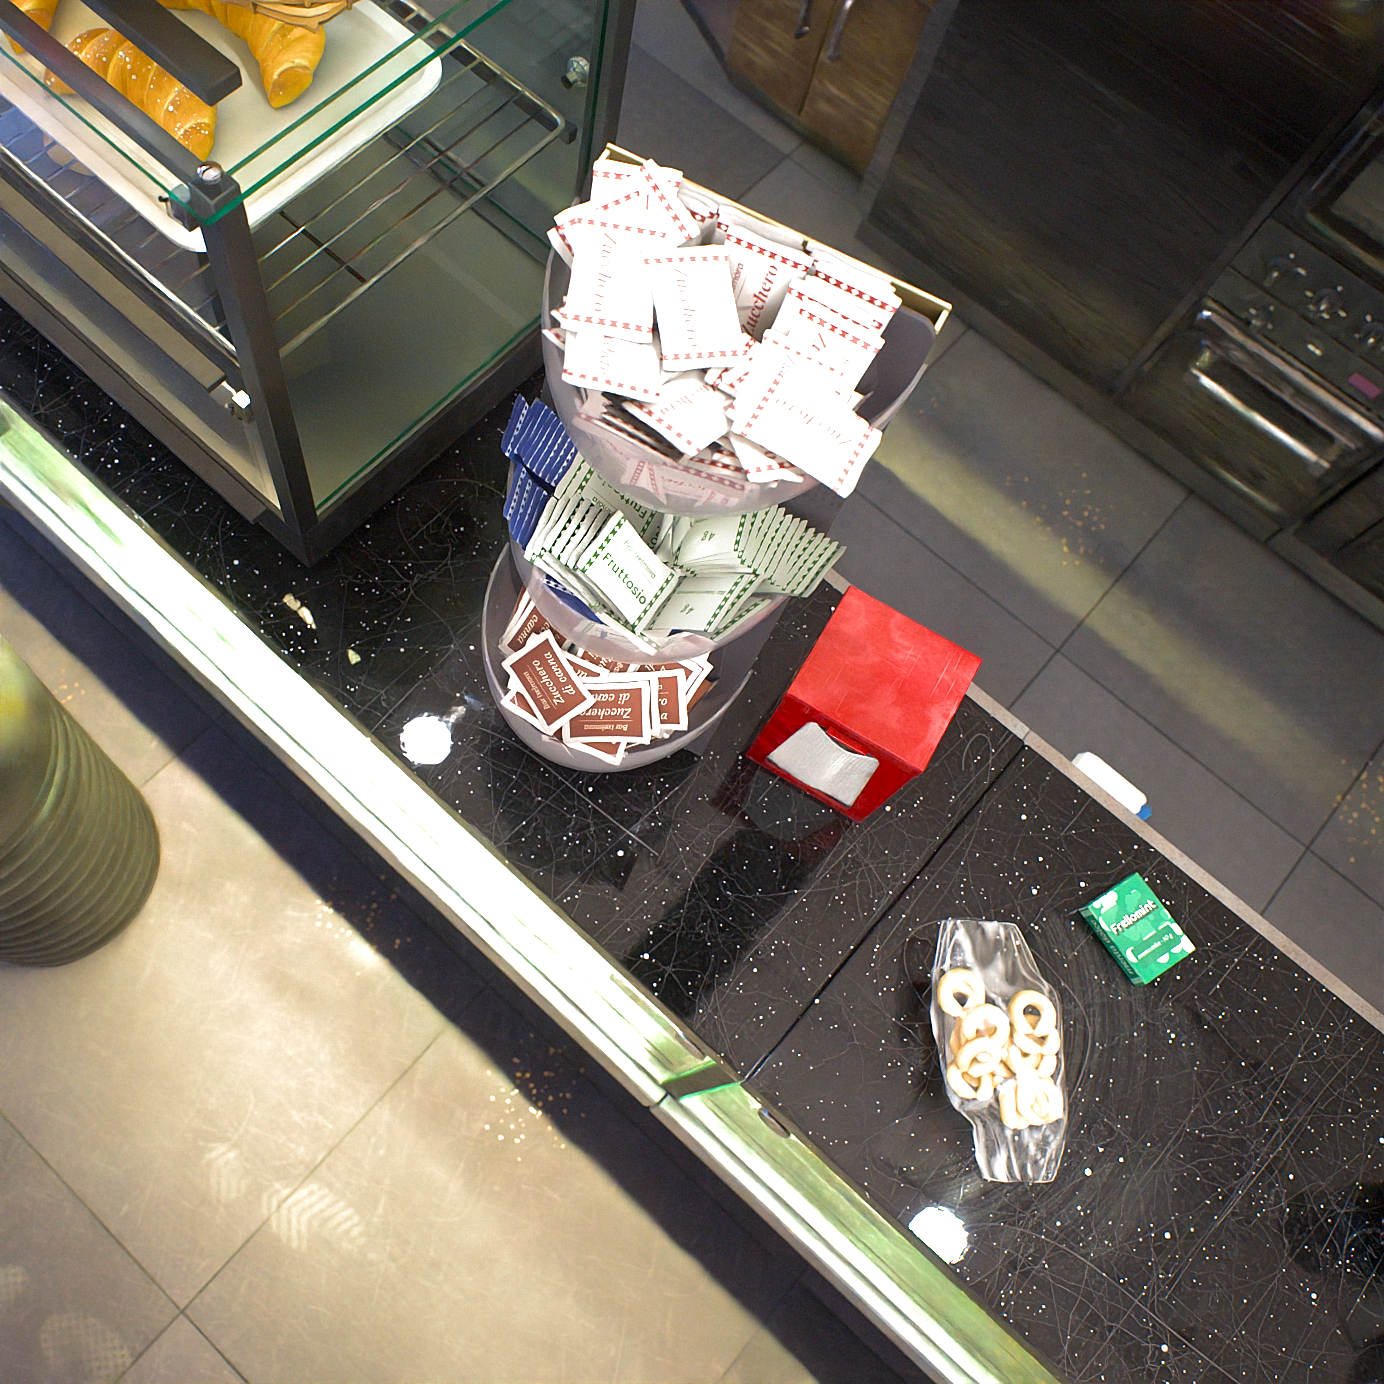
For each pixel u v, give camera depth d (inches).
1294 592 86.26
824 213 95.15
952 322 92.37
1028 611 84.44
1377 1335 35.85
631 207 24.57
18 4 35.30
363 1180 69.52
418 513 43.05
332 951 73.75
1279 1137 37.60
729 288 24.60
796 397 23.83
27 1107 69.75
